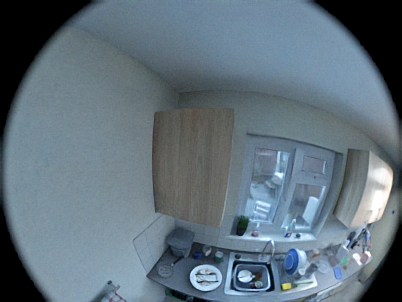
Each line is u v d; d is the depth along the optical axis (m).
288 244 0.879
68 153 0.219
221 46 0.322
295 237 0.875
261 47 0.270
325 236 0.721
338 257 0.441
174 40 0.282
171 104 0.830
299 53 0.202
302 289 0.379
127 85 0.399
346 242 0.453
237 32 0.217
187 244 0.877
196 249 1.057
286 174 0.938
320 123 0.612
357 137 0.432
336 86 0.231
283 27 0.110
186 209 0.727
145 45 0.279
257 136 0.928
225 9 0.106
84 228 0.277
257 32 0.188
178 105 0.930
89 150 0.310
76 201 0.258
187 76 0.627
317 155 0.790
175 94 0.848
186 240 0.918
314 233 0.829
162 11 0.104
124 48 0.253
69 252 0.166
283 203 0.937
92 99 0.259
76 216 0.249
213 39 0.280
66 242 0.171
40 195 0.103
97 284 0.227
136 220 0.619
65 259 0.132
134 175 0.592
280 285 0.526
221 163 0.611
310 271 0.466
